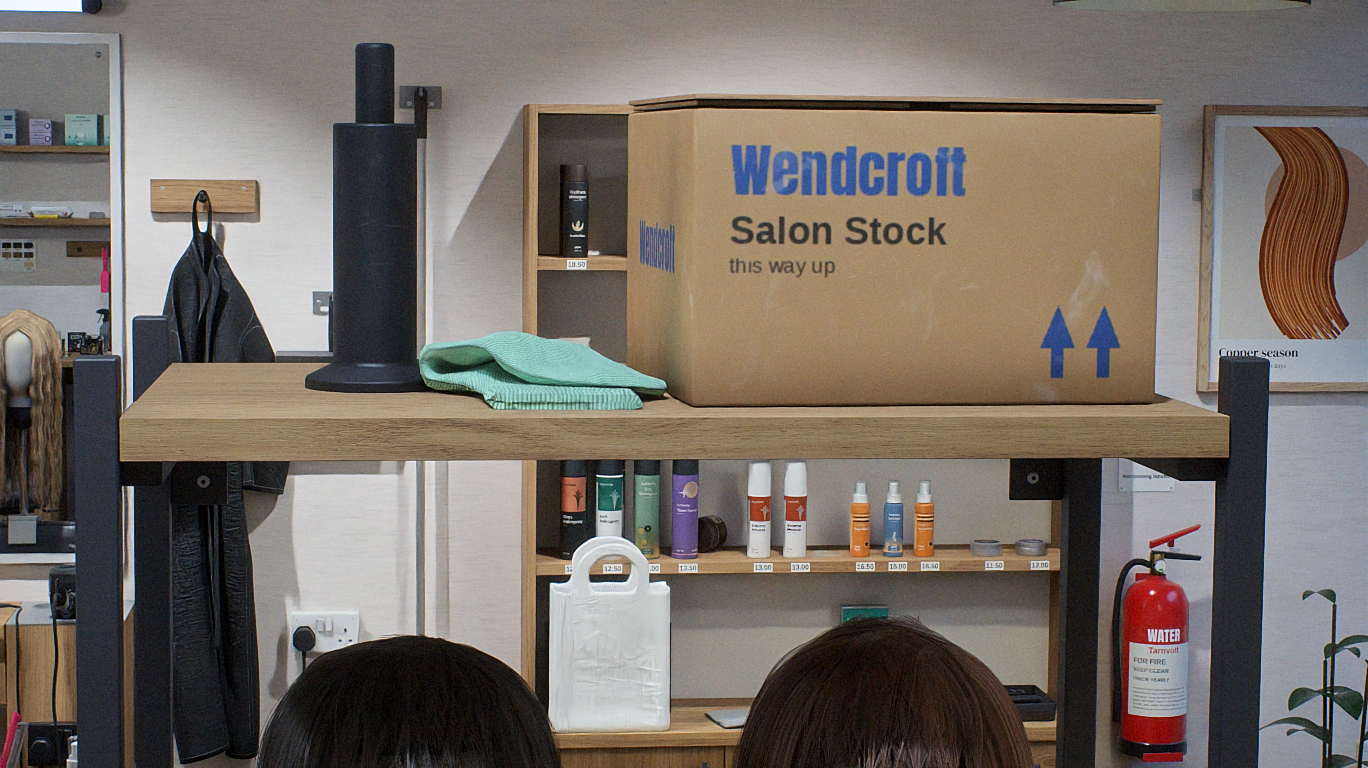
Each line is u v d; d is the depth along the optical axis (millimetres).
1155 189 1432
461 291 5687
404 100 5634
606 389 1409
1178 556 5811
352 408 1380
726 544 5794
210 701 5572
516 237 5691
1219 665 1405
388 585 5725
